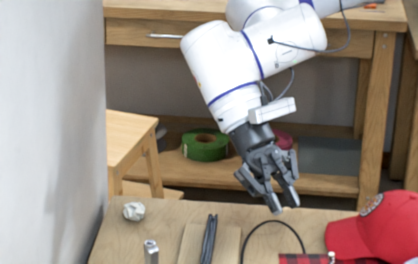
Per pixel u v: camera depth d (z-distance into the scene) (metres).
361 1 1.854
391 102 3.919
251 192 1.652
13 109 1.340
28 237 1.465
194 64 1.696
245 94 1.663
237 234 1.931
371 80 3.255
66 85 1.666
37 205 1.510
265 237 1.944
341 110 3.960
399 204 1.828
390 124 3.963
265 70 1.691
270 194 1.652
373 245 1.830
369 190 3.442
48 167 1.569
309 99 3.955
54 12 1.546
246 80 1.674
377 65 3.229
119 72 3.999
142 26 3.264
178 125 3.914
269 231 1.965
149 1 3.270
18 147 1.378
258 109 1.596
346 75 3.890
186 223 1.990
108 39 3.299
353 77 3.890
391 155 3.907
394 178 3.936
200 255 1.859
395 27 3.132
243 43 1.680
